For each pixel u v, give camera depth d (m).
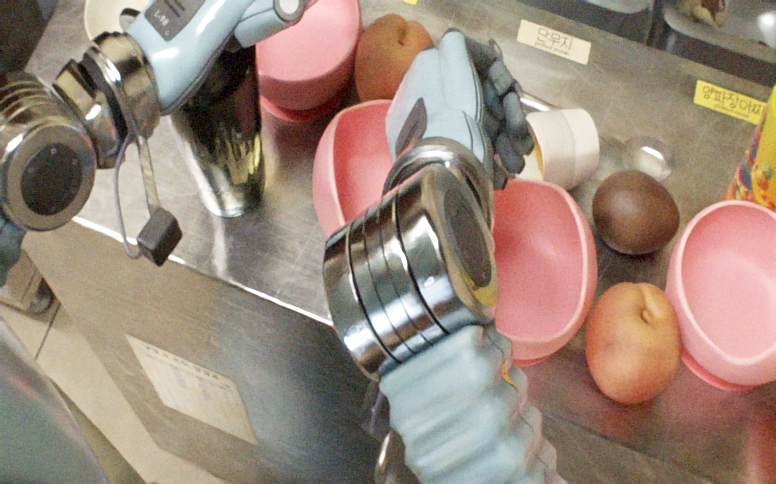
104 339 1.055
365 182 0.783
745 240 0.747
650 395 0.675
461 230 0.391
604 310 0.675
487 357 0.387
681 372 0.727
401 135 0.539
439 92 0.526
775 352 0.656
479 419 0.380
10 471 0.194
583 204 0.786
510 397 0.390
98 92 0.559
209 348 0.926
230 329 0.841
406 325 0.387
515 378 0.409
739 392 0.720
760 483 0.692
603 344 0.667
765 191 0.714
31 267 1.506
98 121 0.557
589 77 0.838
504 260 0.754
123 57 0.565
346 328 0.395
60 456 0.206
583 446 0.731
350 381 0.825
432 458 0.391
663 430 0.708
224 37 0.590
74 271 0.900
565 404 0.716
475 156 0.467
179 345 0.958
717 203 0.720
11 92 0.546
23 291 1.499
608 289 0.692
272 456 1.185
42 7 1.158
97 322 1.011
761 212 0.719
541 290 0.744
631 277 0.759
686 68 0.842
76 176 0.554
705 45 0.876
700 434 0.707
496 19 0.863
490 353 0.392
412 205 0.383
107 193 0.788
